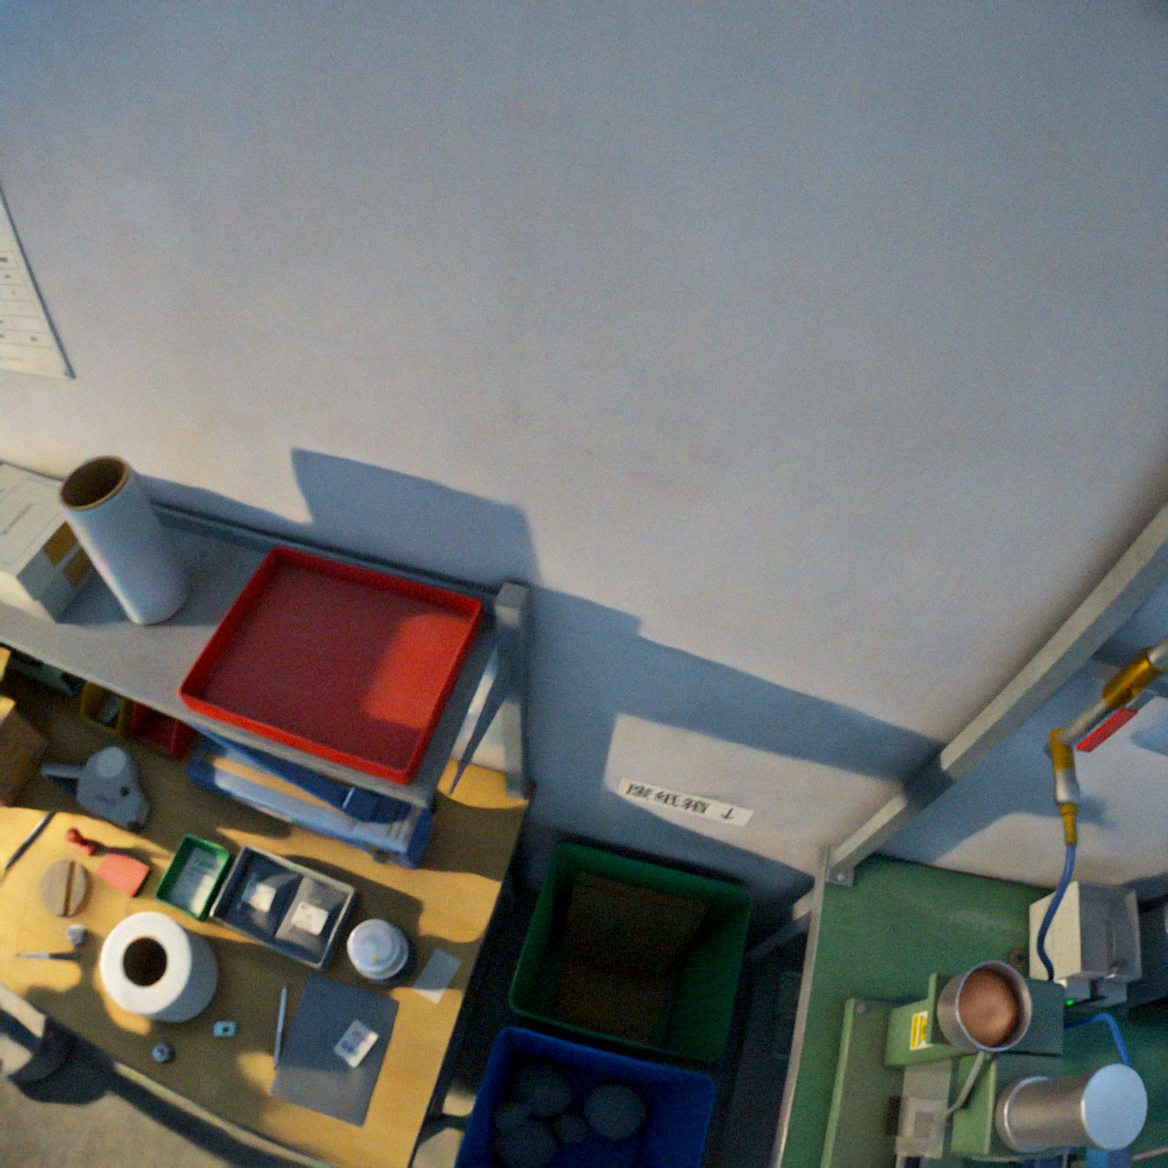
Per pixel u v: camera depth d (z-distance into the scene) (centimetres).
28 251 55.9
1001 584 59.4
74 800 106.7
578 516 67.8
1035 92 29.8
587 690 92.0
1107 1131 43.7
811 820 105.5
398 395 61.4
